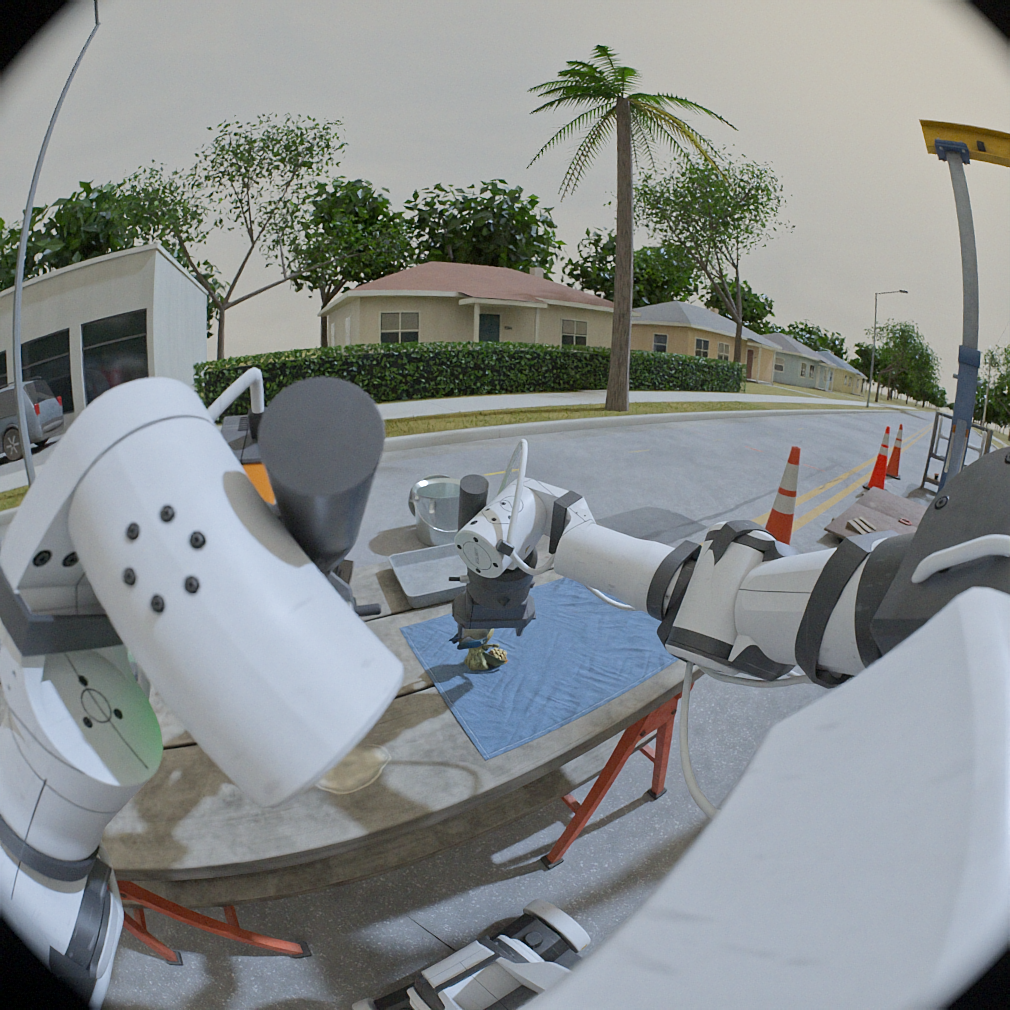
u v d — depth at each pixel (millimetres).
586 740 578
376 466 106
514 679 703
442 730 585
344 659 92
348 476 101
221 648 74
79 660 88
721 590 335
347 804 434
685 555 392
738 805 58
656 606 385
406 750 540
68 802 51
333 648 92
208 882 482
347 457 102
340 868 646
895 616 120
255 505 102
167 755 412
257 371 188
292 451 96
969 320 876
